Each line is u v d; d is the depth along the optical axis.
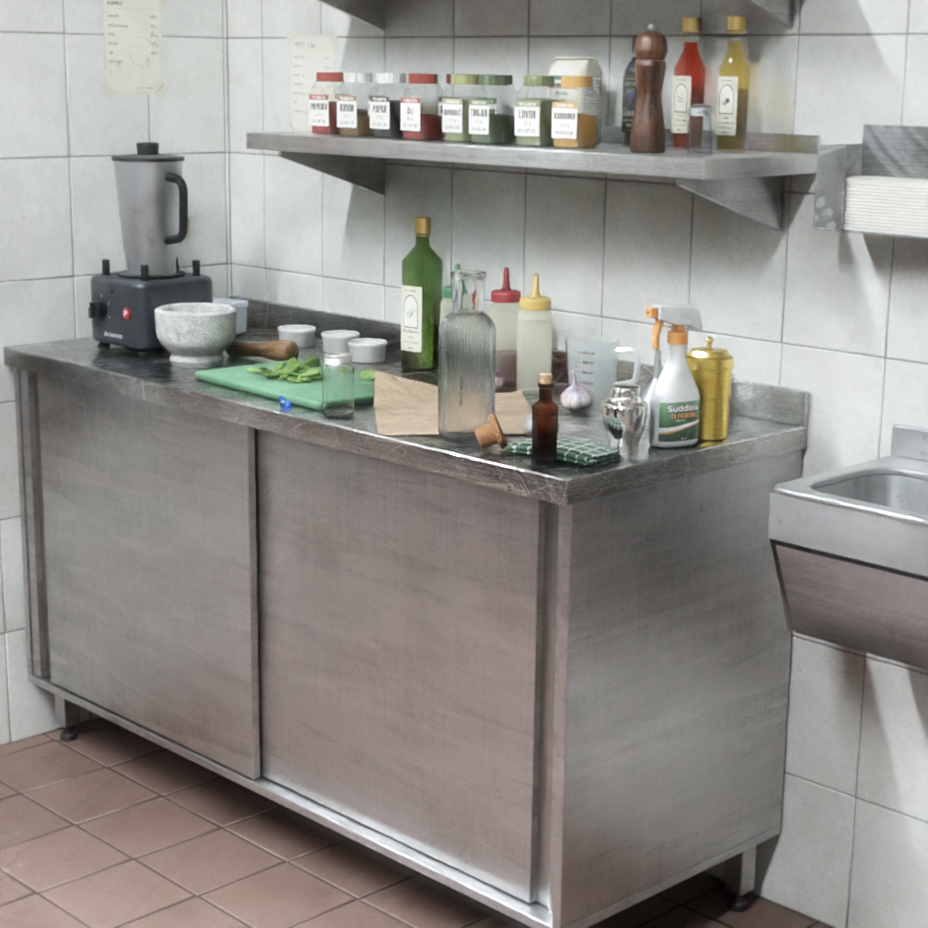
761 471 2.855
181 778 3.642
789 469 2.910
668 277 3.090
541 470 2.564
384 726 2.966
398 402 3.051
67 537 3.591
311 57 3.699
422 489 2.805
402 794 2.958
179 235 3.515
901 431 2.775
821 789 3.014
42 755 3.750
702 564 2.784
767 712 2.989
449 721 2.842
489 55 3.325
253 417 3.028
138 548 3.402
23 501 3.694
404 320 3.390
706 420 2.778
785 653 2.997
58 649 3.687
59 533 3.612
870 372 2.818
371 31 3.554
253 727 3.214
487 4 3.309
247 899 3.113
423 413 2.966
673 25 3.000
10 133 3.567
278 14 3.759
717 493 2.780
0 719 3.788
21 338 3.665
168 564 3.334
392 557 2.885
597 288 3.215
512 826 2.769
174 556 3.315
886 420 2.809
